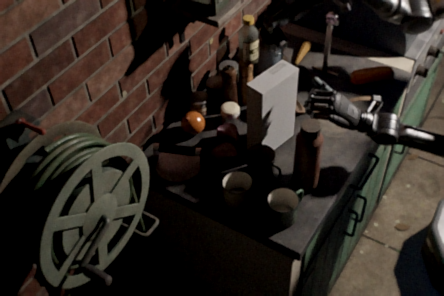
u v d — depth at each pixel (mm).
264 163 1740
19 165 1256
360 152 1762
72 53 1377
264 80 1594
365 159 1910
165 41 1717
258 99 1584
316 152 1531
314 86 1984
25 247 1271
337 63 2066
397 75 2006
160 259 2067
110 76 1543
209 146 1806
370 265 2507
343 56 2092
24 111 1313
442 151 1619
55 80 1365
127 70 1606
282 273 1641
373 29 2068
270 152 1695
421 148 1633
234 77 1814
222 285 1921
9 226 1420
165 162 1764
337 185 1676
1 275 1466
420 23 1814
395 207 2719
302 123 1508
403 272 2477
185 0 1578
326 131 1831
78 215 1266
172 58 1781
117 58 1540
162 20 1656
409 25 1824
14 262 1491
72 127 1365
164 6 1636
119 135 1689
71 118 1468
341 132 1825
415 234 2610
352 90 1961
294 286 1724
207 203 1650
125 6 1483
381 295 2406
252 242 1618
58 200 1181
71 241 1292
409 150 2965
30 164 1381
